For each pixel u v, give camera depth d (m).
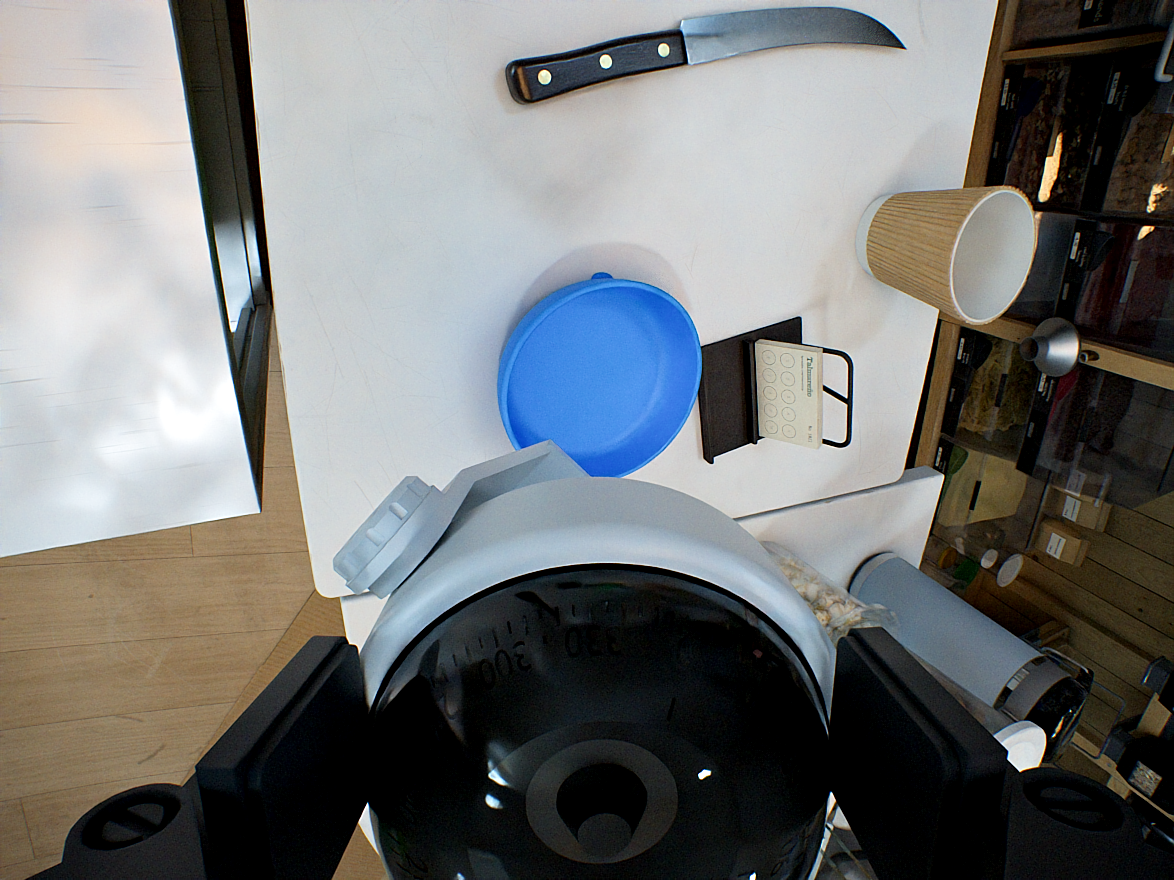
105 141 0.370
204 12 0.814
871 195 0.534
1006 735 0.390
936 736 0.078
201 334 0.435
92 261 0.390
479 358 0.452
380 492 0.458
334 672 0.099
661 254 0.477
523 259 0.438
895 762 0.087
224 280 0.952
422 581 0.113
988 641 0.582
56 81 0.350
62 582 1.143
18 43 0.338
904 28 0.486
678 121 0.443
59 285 0.387
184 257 0.412
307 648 0.103
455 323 0.436
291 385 0.407
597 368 0.483
